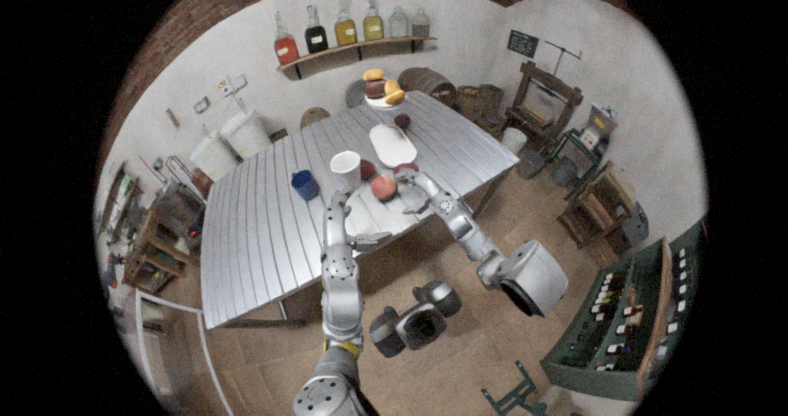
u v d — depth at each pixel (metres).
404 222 0.530
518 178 1.660
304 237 0.508
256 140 0.944
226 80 0.678
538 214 1.422
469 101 1.905
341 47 0.925
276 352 0.856
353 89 1.250
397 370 0.857
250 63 0.736
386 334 0.442
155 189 0.623
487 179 0.613
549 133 1.513
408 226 0.522
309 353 0.890
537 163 1.559
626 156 0.819
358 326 0.245
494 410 0.605
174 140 0.616
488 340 0.925
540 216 1.410
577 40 0.649
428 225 1.405
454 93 1.370
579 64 0.838
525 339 0.882
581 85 0.979
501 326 0.965
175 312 0.750
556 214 1.413
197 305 0.906
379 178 0.523
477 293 1.111
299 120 1.405
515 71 1.667
